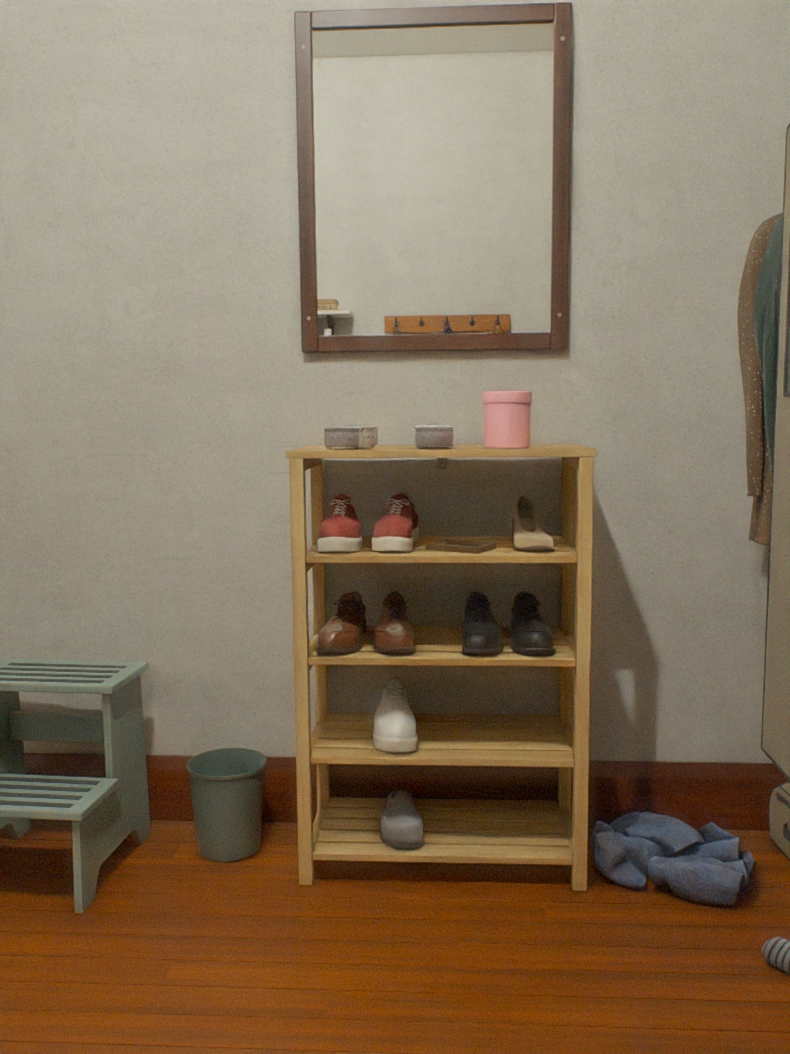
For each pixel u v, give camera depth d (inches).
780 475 71.39
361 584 93.56
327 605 94.04
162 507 93.77
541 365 89.83
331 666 94.81
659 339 88.88
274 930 76.33
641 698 93.35
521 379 90.10
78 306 91.72
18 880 84.91
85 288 91.46
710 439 89.77
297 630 80.55
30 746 97.81
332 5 86.82
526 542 80.38
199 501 93.47
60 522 94.58
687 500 90.63
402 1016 65.36
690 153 86.61
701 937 74.75
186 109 88.77
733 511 90.50
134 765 89.75
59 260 91.27
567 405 90.16
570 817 91.58
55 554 95.03
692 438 89.86
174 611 95.05
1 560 95.45
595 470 90.78
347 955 72.75
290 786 95.86
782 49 85.03
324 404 91.52
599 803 94.16
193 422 92.50
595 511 91.28
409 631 81.96
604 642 92.86
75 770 97.05
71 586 95.36
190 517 93.73
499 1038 62.98
